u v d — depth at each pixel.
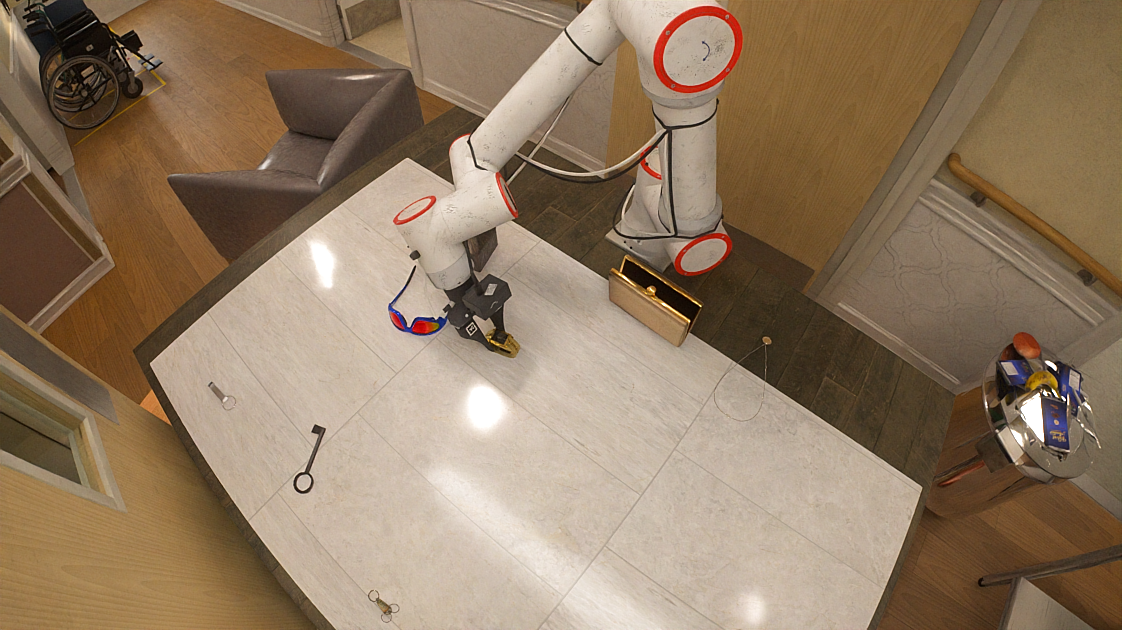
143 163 2.453
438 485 0.785
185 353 0.893
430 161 1.245
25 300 1.599
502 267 1.049
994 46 0.907
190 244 2.069
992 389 1.113
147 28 3.851
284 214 1.355
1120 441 1.587
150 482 0.650
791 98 1.360
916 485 0.792
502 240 1.092
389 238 1.087
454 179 0.778
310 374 0.887
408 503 0.764
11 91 1.862
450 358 0.922
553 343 0.949
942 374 1.718
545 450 0.829
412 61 2.677
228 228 1.465
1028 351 1.092
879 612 0.665
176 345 0.902
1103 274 0.974
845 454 0.831
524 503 0.776
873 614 0.663
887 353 0.960
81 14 2.592
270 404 0.845
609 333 0.966
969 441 1.173
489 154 0.762
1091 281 1.025
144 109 2.836
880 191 1.429
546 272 1.045
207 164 2.420
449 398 0.876
